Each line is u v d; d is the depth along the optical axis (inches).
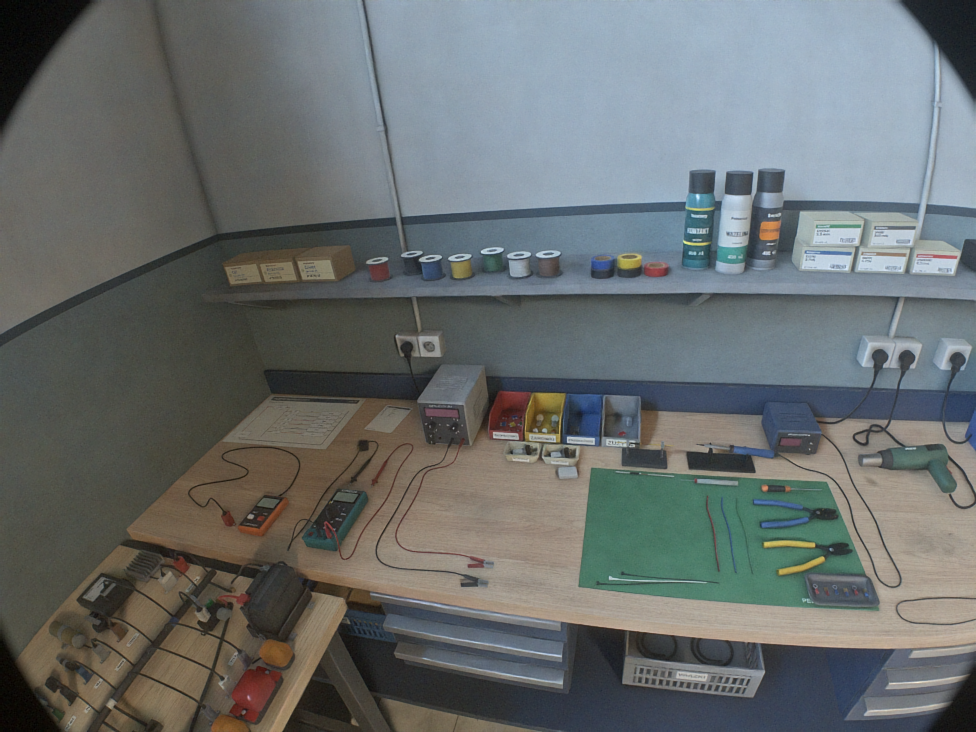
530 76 44.97
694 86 42.08
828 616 33.52
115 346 48.98
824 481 45.38
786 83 39.93
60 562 42.51
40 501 40.85
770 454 47.59
